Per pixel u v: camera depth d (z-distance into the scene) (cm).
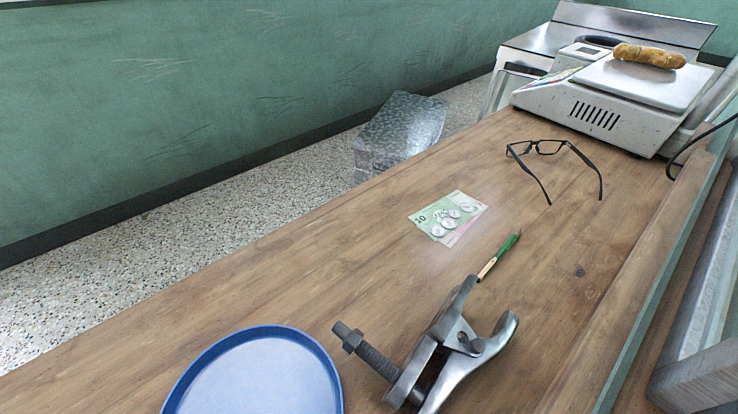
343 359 33.7
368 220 49.1
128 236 158.8
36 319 125.9
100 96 130.7
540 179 58.6
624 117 62.6
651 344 29.0
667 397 24.1
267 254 43.5
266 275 41.0
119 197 158.2
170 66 141.5
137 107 141.8
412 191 54.7
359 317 37.2
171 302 37.7
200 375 31.5
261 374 31.8
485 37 303.2
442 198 53.3
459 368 30.5
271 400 30.2
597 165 62.7
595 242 47.5
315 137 225.9
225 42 151.3
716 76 367.2
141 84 138.0
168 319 36.2
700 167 51.1
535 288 41.1
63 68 118.6
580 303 39.7
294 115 202.6
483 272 41.3
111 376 31.6
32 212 137.2
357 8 189.9
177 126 157.9
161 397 30.5
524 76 131.4
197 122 163.5
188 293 38.7
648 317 28.6
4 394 30.1
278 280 40.5
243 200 181.5
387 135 174.1
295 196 185.7
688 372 22.8
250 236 161.8
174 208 174.6
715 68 388.5
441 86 299.1
